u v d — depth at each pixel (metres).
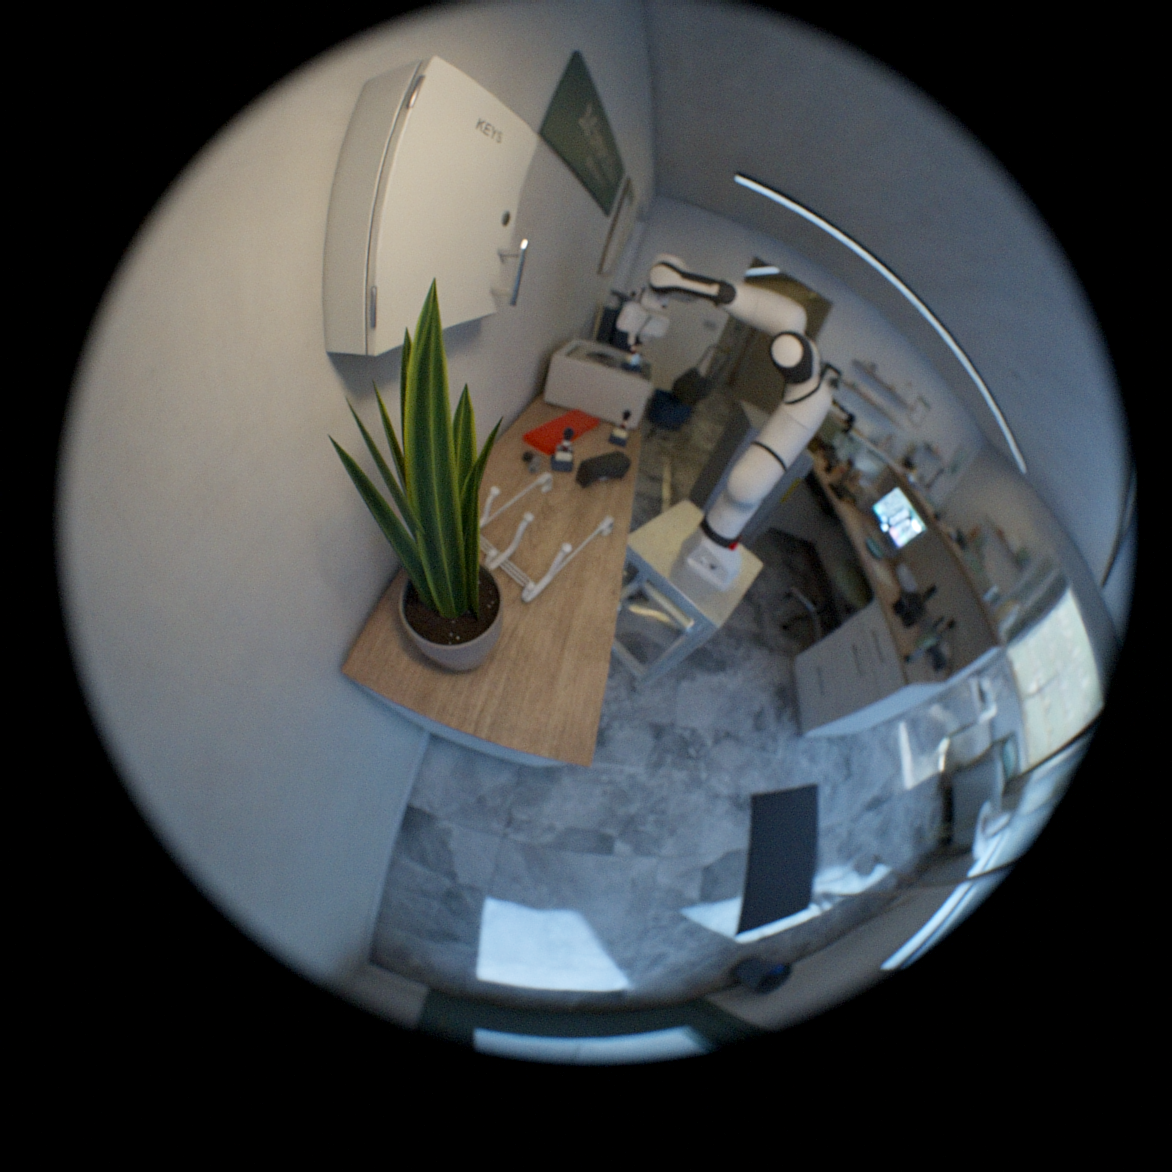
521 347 0.825
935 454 2.792
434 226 0.195
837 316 2.409
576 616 0.570
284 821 0.150
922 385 2.457
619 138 0.575
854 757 1.078
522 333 0.784
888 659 0.840
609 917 0.497
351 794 0.371
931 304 1.046
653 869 0.678
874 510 1.367
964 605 0.791
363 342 0.215
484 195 0.225
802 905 0.432
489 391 0.733
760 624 1.674
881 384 2.694
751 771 1.032
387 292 0.195
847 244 1.232
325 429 0.268
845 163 0.416
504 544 0.642
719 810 0.888
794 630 1.698
